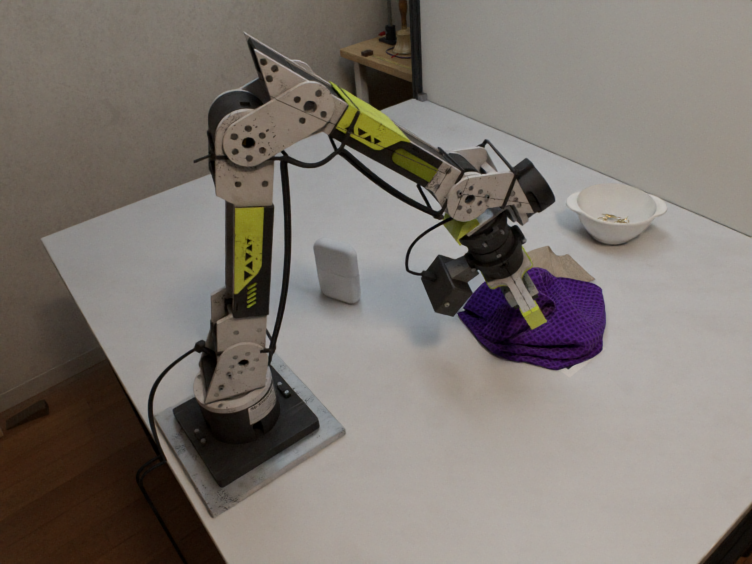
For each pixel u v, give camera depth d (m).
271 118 0.531
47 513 1.523
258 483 0.719
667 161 1.118
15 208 1.565
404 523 0.680
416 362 0.871
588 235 1.084
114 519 1.500
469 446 0.754
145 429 1.524
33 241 1.634
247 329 0.666
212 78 1.748
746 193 1.023
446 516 0.683
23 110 1.473
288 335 0.932
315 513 0.696
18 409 1.803
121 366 0.902
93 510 1.523
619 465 0.719
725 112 0.993
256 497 0.717
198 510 0.708
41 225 1.628
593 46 1.137
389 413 0.802
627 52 1.087
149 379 0.878
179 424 0.795
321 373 0.866
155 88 1.656
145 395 0.854
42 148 1.541
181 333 0.951
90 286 1.062
